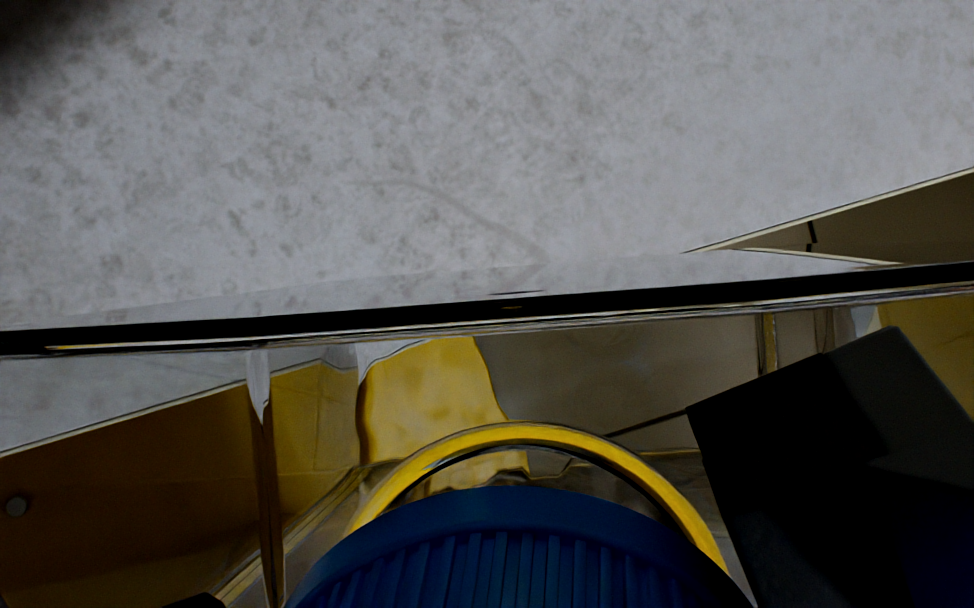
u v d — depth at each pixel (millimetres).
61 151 361
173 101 365
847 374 82
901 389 78
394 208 378
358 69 374
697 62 393
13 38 357
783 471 76
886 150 406
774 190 400
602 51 387
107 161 363
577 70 386
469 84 380
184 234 368
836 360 85
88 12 360
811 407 81
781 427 80
